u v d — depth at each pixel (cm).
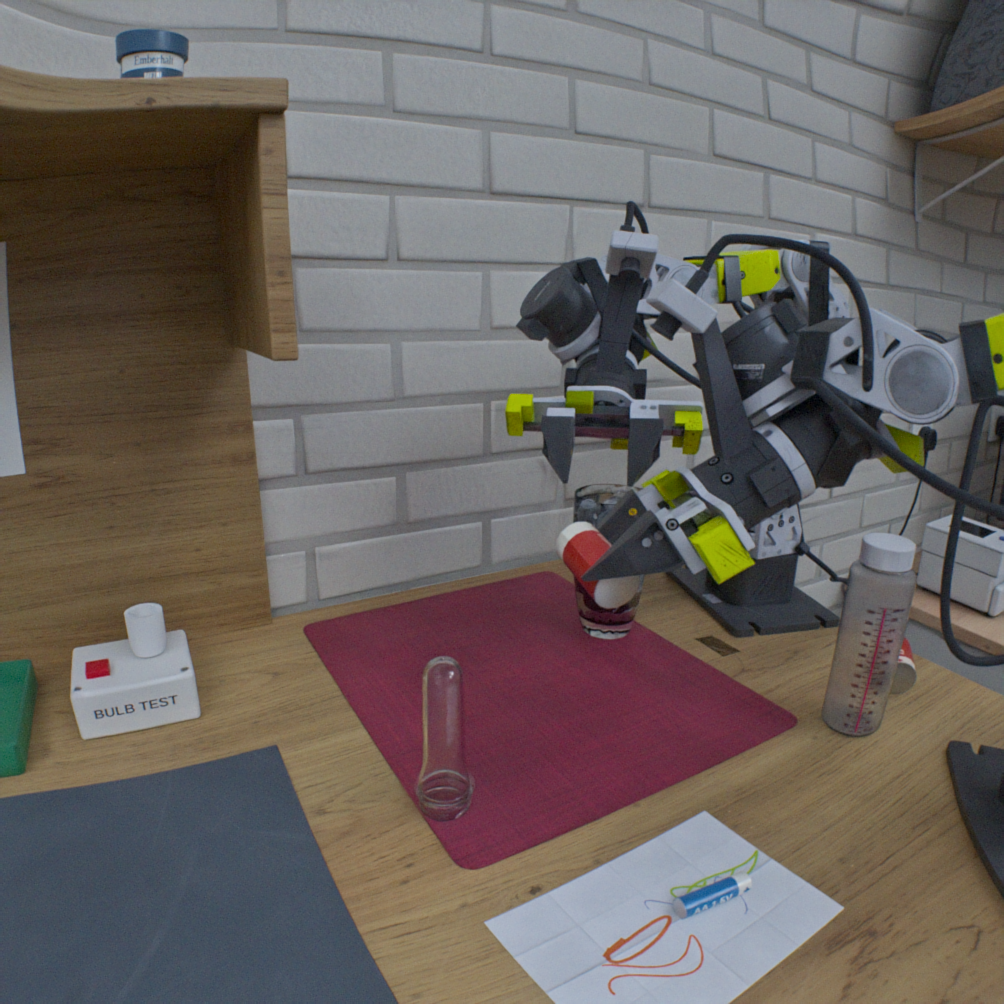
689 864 41.2
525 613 75.5
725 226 91.7
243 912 37.0
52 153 45.0
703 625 73.2
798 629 71.4
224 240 58.4
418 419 78.2
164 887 38.2
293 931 36.0
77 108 35.6
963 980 32.6
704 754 51.9
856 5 93.8
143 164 55.1
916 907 35.5
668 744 53.2
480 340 79.4
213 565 69.4
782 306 42.4
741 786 48.4
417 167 70.9
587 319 60.0
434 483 81.3
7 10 51.3
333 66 64.4
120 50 46.2
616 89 78.9
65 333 58.1
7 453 58.0
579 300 59.4
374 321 73.1
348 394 73.7
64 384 59.1
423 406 78.3
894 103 103.0
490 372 81.0
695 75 83.3
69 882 37.3
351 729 55.8
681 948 34.5
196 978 31.8
